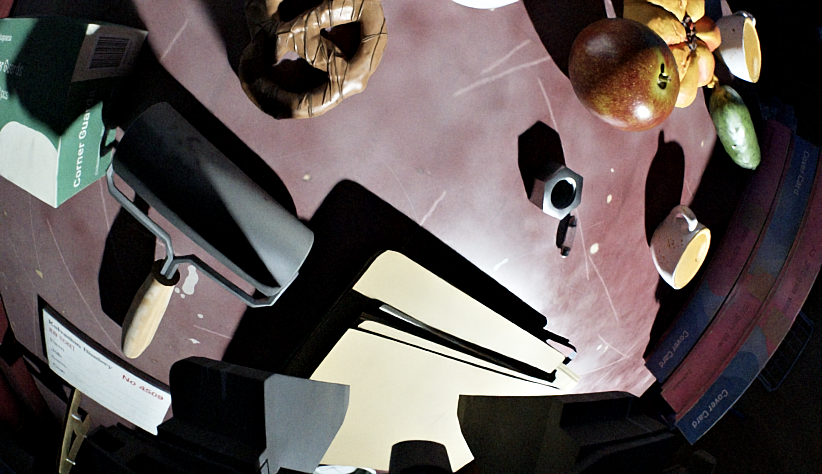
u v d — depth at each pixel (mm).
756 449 687
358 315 170
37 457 159
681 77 121
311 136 136
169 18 81
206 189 103
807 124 611
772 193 205
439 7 115
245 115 122
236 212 112
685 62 113
